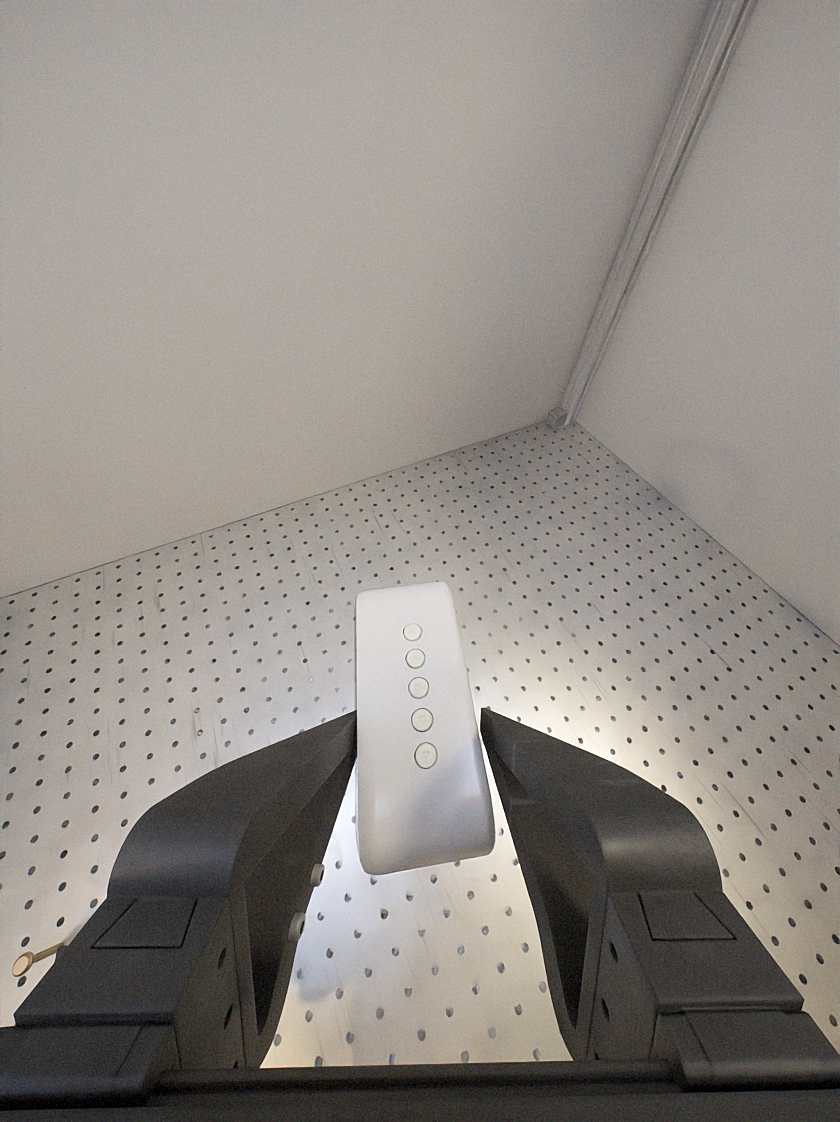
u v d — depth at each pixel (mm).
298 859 85
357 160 304
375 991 279
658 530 556
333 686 408
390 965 287
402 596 144
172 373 358
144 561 495
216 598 466
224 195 284
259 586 478
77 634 433
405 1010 274
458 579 494
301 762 81
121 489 423
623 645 447
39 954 270
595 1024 58
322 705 396
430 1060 261
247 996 59
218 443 435
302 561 503
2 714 381
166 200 272
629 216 459
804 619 475
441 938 296
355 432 517
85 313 298
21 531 406
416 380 498
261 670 416
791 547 462
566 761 82
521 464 633
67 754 362
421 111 299
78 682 402
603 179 409
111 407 356
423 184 337
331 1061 259
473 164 343
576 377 636
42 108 221
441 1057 262
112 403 354
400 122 298
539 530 549
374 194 326
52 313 289
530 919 304
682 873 55
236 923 55
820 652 450
